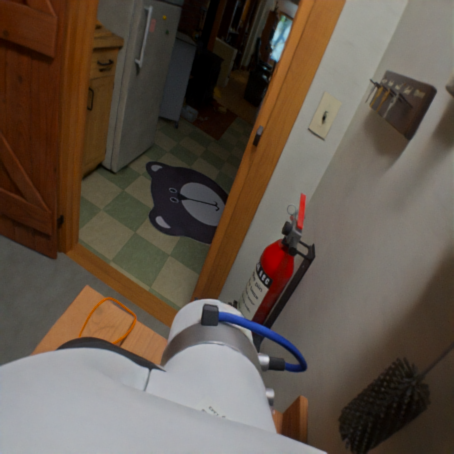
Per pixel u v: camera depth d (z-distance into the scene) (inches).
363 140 27.46
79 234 67.26
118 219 76.93
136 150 96.98
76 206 57.98
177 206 92.89
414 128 17.69
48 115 42.97
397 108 20.44
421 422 9.53
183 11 145.66
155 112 100.47
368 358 14.61
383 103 23.65
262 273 31.43
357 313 17.47
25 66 38.91
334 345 18.76
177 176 106.02
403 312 13.21
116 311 20.48
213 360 5.63
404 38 24.85
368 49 30.20
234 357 5.89
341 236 24.54
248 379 5.56
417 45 21.39
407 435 9.95
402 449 9.87
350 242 22.32
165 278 70.25
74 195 55.65
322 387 18.10
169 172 105.38
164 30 81.57
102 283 61.17
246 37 329.00
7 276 51.34
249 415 4.71
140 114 89.09
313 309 24.61
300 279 30.88
